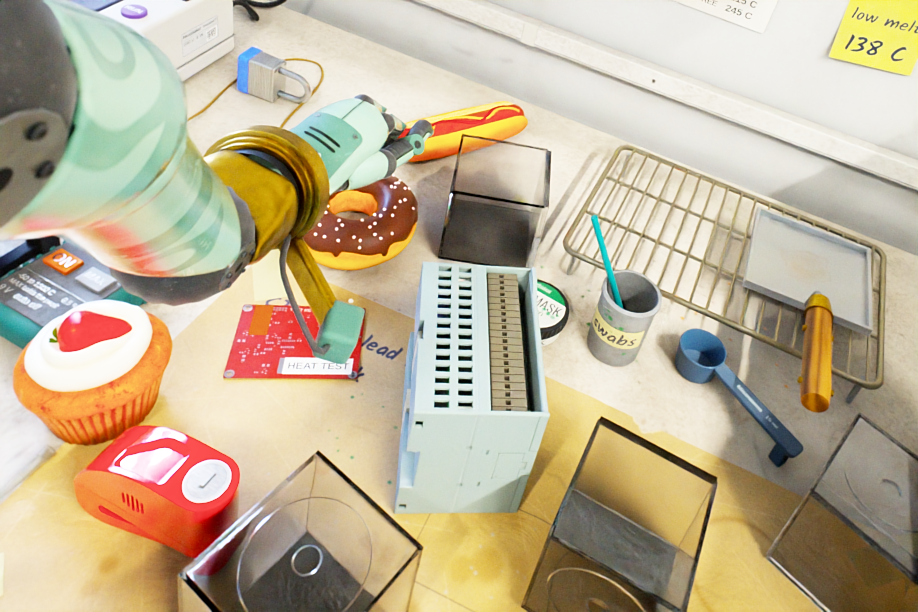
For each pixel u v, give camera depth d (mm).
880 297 691
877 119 772
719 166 859
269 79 767
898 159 770
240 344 560
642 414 584
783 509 549
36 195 166
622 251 718
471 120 777
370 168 478
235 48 845
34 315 522
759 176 848
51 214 186
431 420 439
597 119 884
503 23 846
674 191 806
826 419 618
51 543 448
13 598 426
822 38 751
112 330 474
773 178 843
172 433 441
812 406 541
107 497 440
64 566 440
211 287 342
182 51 756
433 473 469
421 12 895
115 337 475
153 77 211
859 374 662
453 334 479
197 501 414
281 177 396
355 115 478
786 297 654
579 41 828
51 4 182
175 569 447
